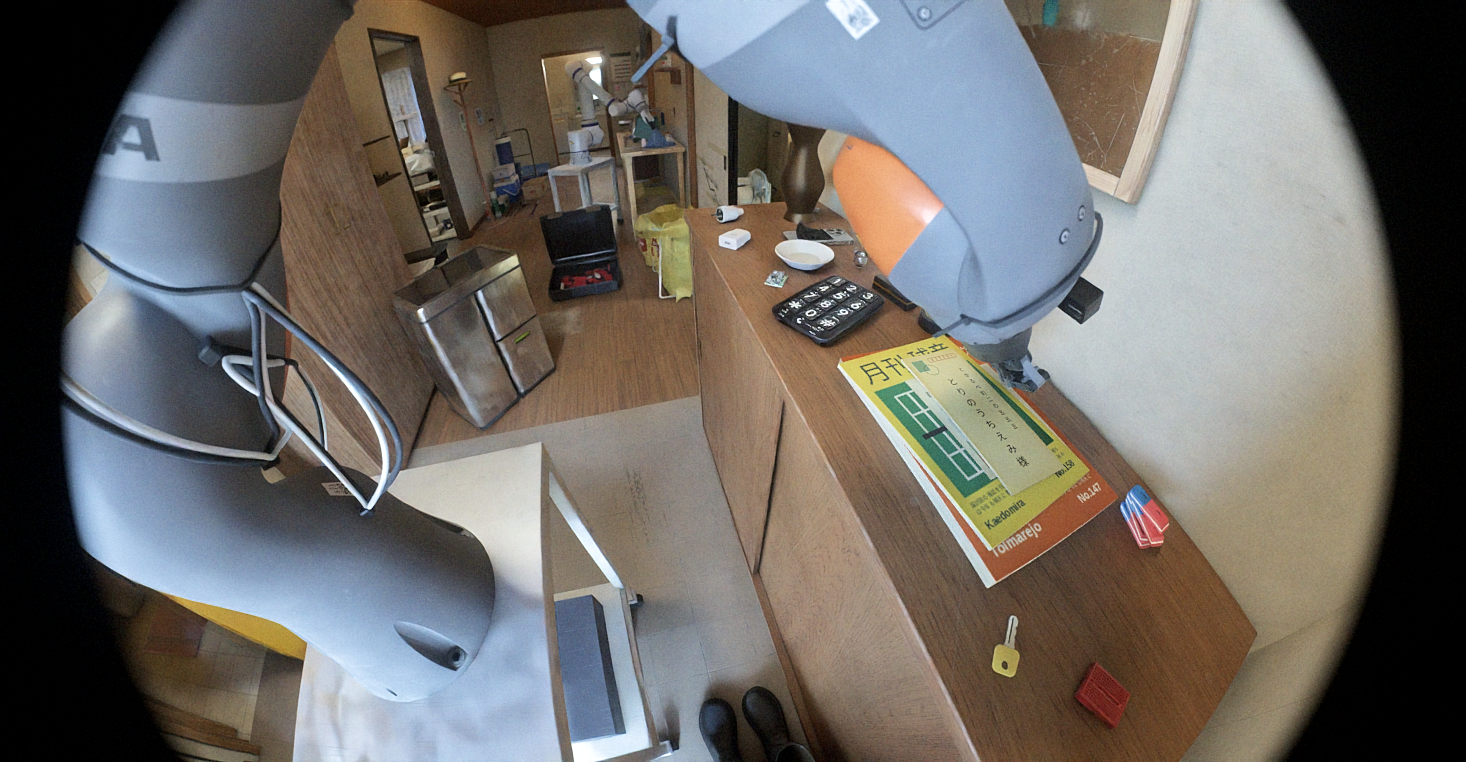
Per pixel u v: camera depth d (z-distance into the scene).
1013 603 0.261
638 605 1.082
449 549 0.353
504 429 1.625
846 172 0.218
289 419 0.174
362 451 1.123
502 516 0.464
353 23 1.342
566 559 1.200
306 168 0.849
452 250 3.324
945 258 0.192
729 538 1.279
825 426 0.417
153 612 0.587
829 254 0.702
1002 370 0.368
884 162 0.195
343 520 0.227
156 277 0.078
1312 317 0.139
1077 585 0.262
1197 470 0.272
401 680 0.262
